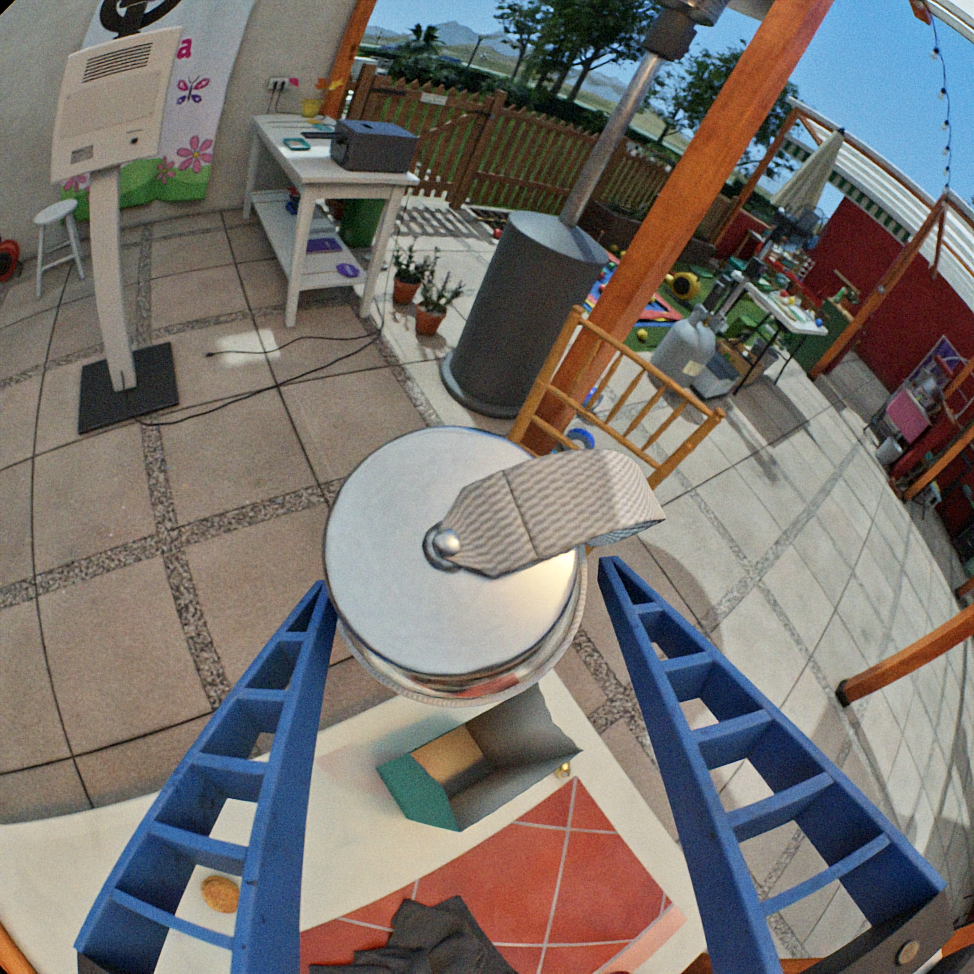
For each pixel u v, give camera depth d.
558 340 0.918
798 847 1.185
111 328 1.130
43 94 0.663
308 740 0.069
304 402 1.672
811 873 1.104
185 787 0.051
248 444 1.473
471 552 0.069
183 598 1.095
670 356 2.532
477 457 0.077
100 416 1.250
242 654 1.082
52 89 0.695
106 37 0.662
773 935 0.895
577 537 0.068
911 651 1.408
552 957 0.339
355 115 2.273
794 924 0.929
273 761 0.057
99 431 1.241
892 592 2.560
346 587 0.070
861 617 2.201
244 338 1.757
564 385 1.515
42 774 0.575
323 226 2.134
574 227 1.510
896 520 3.373
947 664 2.422
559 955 0.343
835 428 3.882
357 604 0.070
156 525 1.177
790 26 0.486
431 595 0.071
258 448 1.480
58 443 1.133
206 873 0.288
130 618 0.985
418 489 0.075
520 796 0.475
